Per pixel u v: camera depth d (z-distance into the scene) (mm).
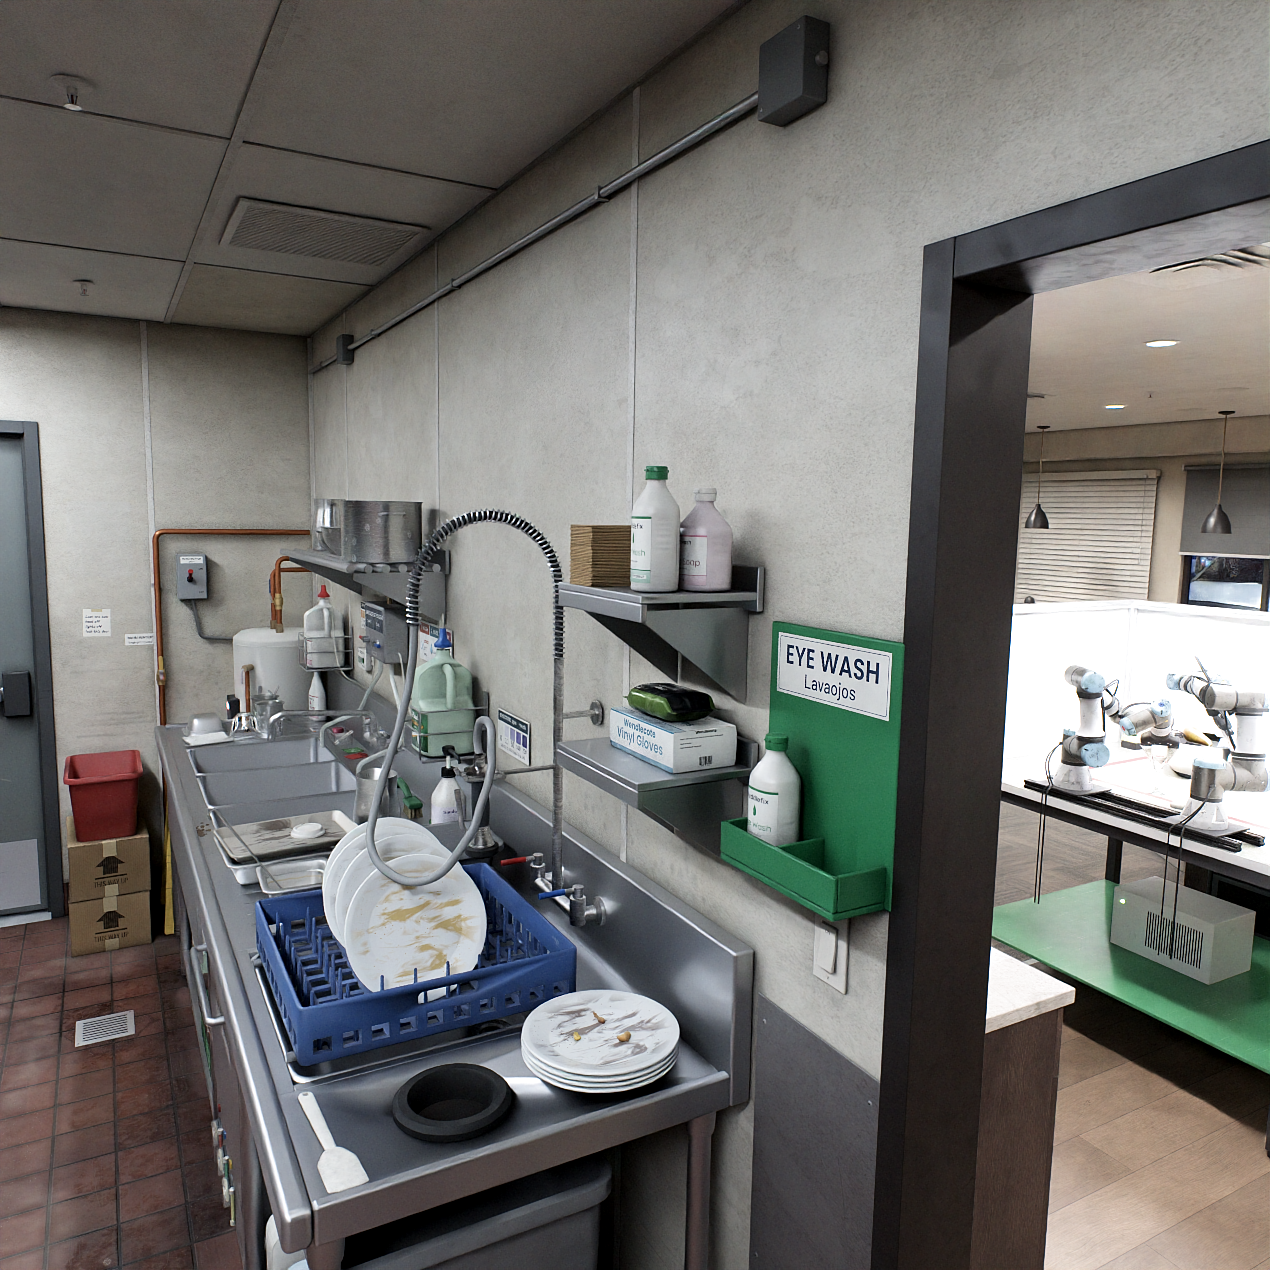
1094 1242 2456
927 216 1187
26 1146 2746
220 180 2340
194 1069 3135
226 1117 2333
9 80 1819
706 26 1564
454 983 1677
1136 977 3390
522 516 2360
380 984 1715
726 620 1524
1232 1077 3200
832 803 1369
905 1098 1269
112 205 2568
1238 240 963
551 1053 1572
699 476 1661
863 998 1351
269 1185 1327
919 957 1249
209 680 4466
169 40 1650
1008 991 1980
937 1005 1276
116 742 4308
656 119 1734
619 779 1483
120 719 4305
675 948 1713
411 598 1809
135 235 2851
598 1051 1590
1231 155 859
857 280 1300
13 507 4091
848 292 1316
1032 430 10064
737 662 1544
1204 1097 3086
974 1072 1329
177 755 3564
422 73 1758
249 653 4214
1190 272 3555
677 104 1671
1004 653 1261
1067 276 1117
